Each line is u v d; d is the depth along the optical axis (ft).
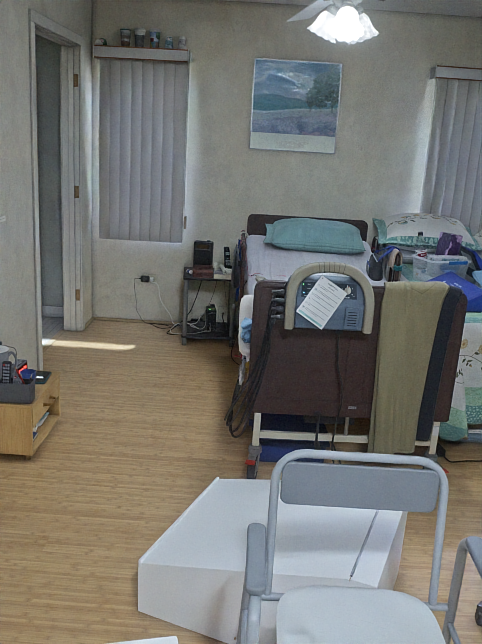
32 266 12.387
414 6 14.407
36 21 11.505
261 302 9.014
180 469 9.940
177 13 15.210
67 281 15.921
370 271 13.551
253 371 9.167
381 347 9.130
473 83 15.160
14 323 11.629
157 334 16.410
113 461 10.051
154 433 11.066
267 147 15.972
